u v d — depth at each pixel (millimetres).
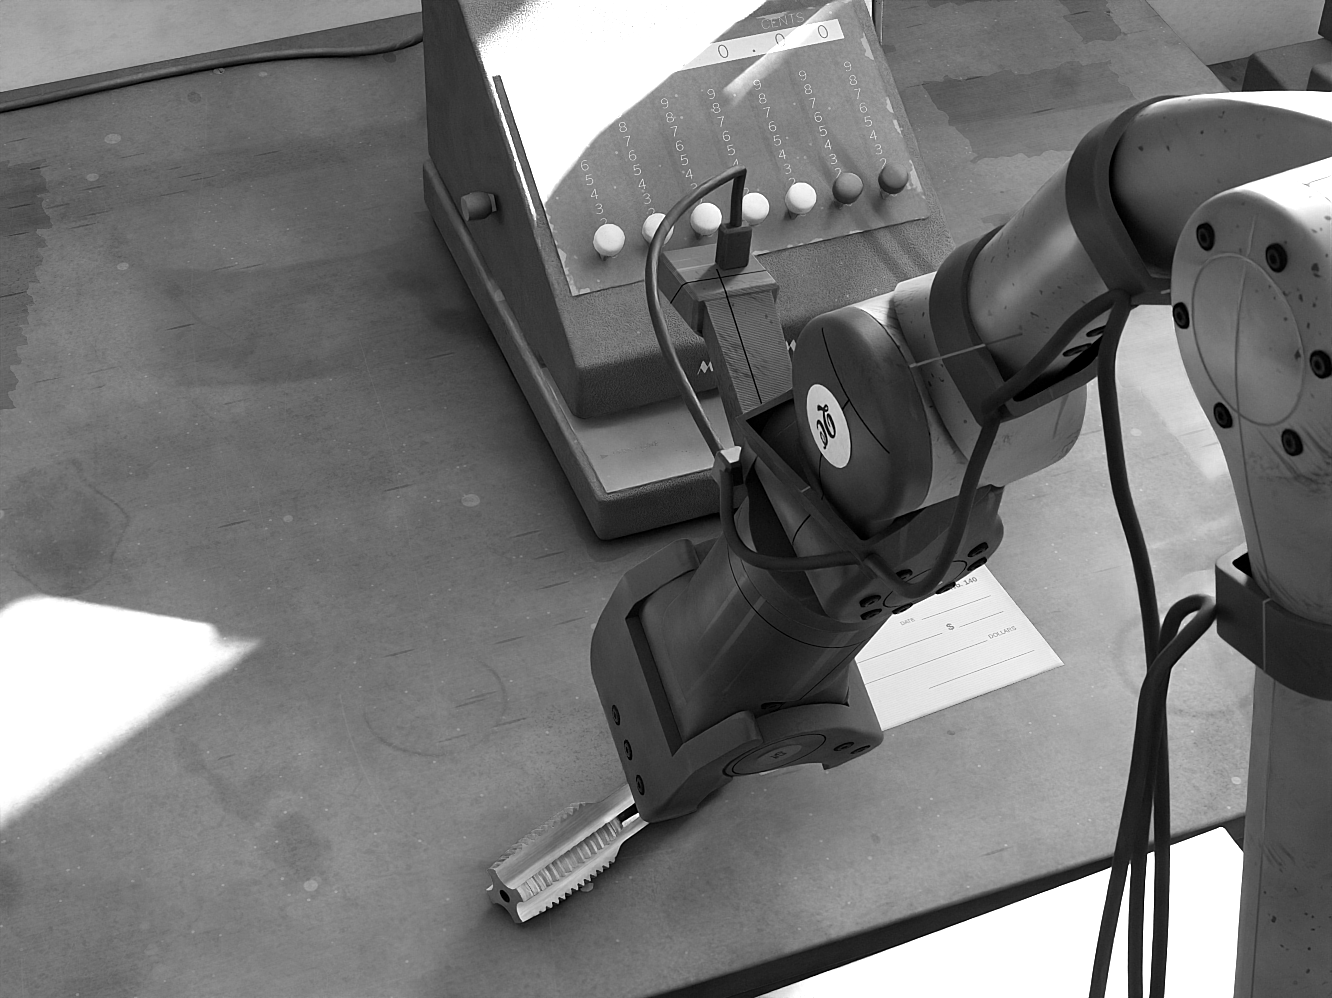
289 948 1028
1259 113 607
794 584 870
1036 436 771
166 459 1231
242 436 1244
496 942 1033
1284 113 600
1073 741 1117
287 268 1338
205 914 1039
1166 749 690
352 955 1026
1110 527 1214
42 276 1328
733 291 986
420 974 1021
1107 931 659
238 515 1205
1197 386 594
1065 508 1223
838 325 765
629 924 1041
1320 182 558
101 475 1222
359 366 1283
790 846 1072
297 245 1351
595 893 1052
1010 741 1116
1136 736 639
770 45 1237
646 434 1197
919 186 1229
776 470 828
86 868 1054
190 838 1067
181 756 1098
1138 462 1247
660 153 1207
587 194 1193
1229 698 1138
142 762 1095
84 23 1440
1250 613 621
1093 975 665
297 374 1278
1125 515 661
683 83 1221
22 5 1418
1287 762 636
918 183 1229
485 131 1222
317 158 1407
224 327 1302
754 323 985
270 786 1088
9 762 1093
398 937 1033
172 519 1202
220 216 1368
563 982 1020
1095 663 1151
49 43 1440
